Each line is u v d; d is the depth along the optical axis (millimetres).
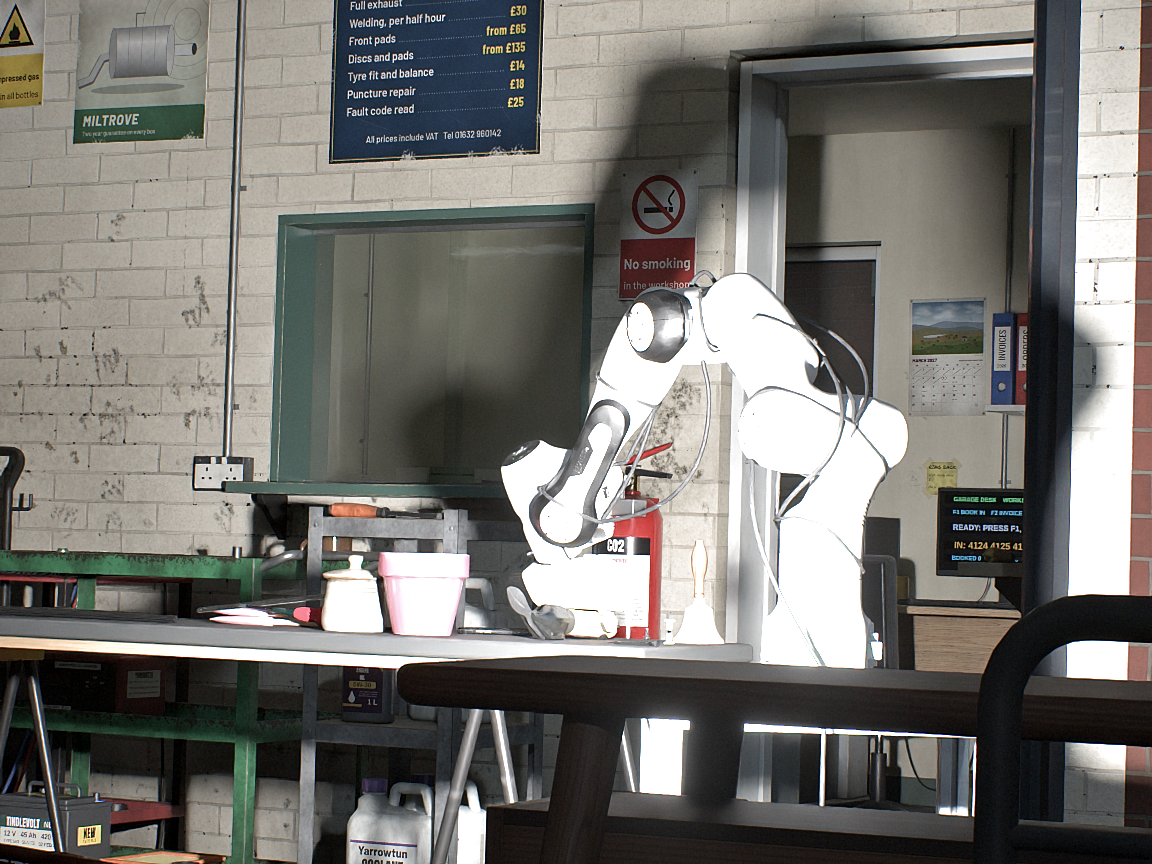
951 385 10304
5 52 7560
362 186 6999
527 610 4306
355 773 6926
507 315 11216
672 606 6534
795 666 2781
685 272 6556
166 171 7290
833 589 3742
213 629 4505
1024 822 2610
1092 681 2627
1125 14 5044
